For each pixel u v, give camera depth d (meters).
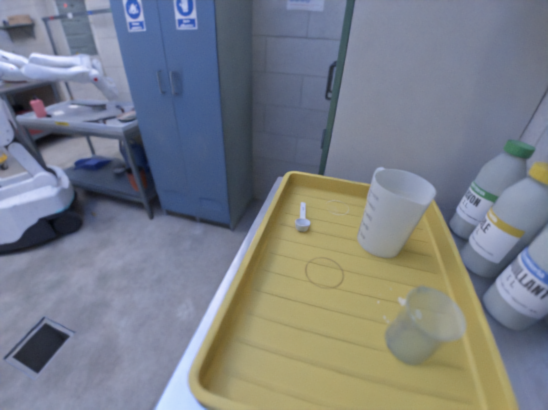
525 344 0.342
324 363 0.320
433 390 0.291
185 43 1.079
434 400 0.283
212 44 1.052
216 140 1.354
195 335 0.351
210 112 1.261
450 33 0.463
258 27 1.369
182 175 1.585
